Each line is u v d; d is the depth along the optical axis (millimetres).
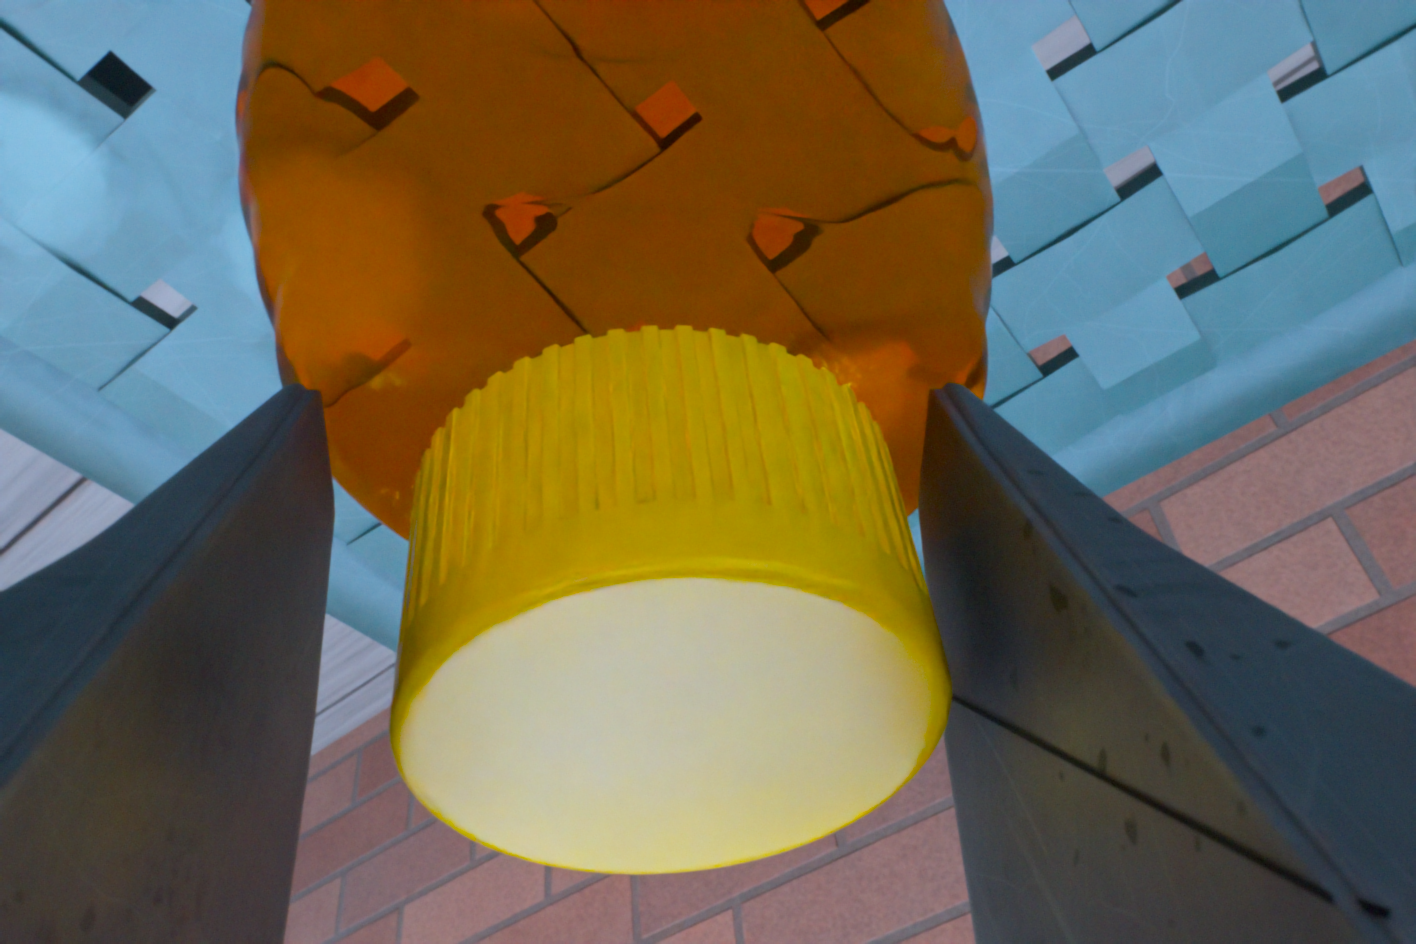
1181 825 60
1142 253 259
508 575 74
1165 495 984
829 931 979
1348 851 50
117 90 314
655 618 74
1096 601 69
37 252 232
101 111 214
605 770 86
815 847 1031
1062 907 75
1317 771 55
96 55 206
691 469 77
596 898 1168
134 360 253
